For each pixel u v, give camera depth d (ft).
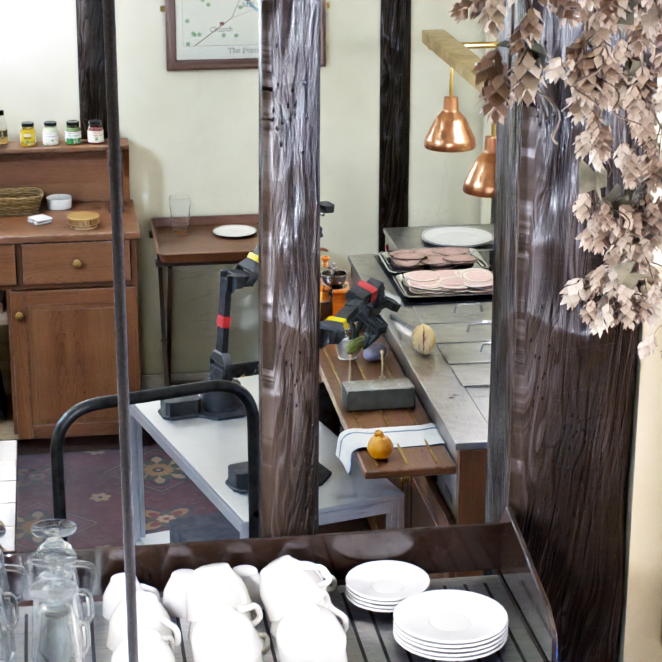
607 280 5.862
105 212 23.493
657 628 9.345
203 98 23.936
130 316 22.996
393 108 24.321
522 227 8.531
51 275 22.679
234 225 24.282
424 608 8.438
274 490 8.806
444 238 22.842
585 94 4.665
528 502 8.959
